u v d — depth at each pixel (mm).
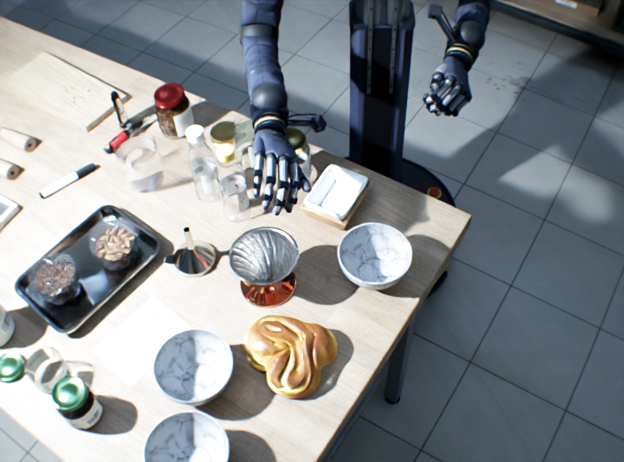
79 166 1378
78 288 1175
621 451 1794
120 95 1485
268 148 1104
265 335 1061
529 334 2048
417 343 2048
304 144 1240
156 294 1174
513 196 2394
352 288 1167
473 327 2073
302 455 987
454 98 1212
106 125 1453
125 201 1311
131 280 1194
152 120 1455
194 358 1079
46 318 1121
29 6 3348
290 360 1042
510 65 2858
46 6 3332
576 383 1936
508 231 2298
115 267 1211
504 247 2257
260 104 1194
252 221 1267
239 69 2897
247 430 1015
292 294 1160
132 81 1544
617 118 2637
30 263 1226
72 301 1168
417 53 2923
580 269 2188
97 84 1515
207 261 1192
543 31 3014
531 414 1885
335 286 1171
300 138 1250
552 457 1800
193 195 1313
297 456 986
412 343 2049
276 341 1058
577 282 2157
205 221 1272
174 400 983
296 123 1216
